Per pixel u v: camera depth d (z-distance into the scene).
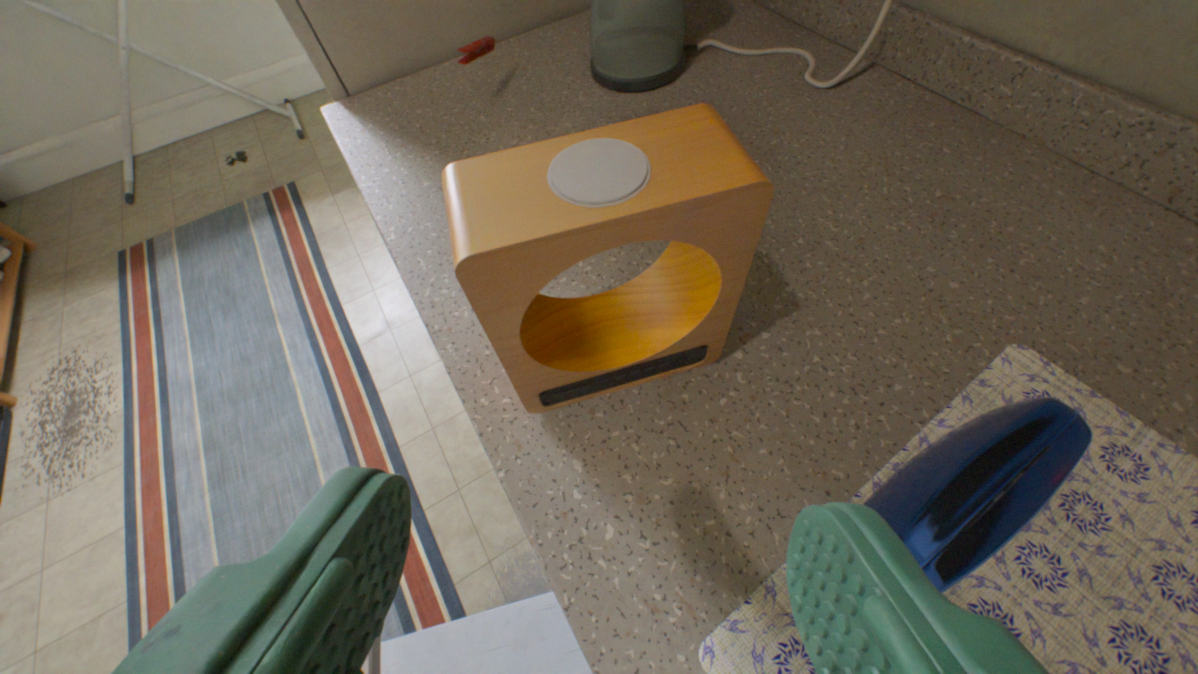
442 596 1.066
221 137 2.179
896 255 0.393
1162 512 0.273
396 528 0.085
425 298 0.405
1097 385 0.320
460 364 0.365
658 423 0.327
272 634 0.052
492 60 0.621
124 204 1.954
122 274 1.719
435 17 0.589
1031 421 0.238
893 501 0.244
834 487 0.296
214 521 1.197
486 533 1.137
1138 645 0.240
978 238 0.397
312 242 1.739
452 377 0.360
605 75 0.549
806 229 0.417
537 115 0.544
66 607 1.114
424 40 0.601
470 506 1.175
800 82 0.542
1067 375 0.322
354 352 1.453
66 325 1.607
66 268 1.764
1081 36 0.406
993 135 0.467
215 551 1.156
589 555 0.284
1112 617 0.247
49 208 1.976
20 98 1.849
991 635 0.060
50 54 1.809
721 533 0.286
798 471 0.303
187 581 1.123
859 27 0.547
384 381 1.393
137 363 1.490
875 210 0.423
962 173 0.441
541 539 0.291
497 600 1.057
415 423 1.311
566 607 0.270
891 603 0.064
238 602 0.055
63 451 1.342
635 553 0.283
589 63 0.599
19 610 1.118
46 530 1.220
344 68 0.576
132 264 1.745
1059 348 0.336
